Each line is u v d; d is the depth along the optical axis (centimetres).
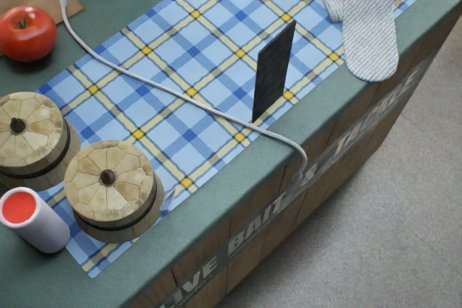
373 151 168.1
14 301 72.1
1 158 72.1
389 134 184.9
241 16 91.7
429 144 183.7
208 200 78.3
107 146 73.0
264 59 70.0
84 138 81.9
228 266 123.2
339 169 142.7
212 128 83.0
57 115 75.0
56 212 77.1
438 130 185.9
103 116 83.5
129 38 89.4
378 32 90.4
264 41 89.7
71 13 90.9
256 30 90.6
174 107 84.3
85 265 74.1
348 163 147.0
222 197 78.6
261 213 107.5
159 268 74.3
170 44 89.1
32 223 63.8
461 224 172.4
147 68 87.1
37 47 82.2
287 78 86.9
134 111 83.9
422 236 170.6
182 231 76.4
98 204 69.6
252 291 162.7
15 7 91.2
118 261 74.5
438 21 92.5
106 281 73.4
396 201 175.1
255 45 89.3
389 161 180.8
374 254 167.9
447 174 179.3
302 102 85.2
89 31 90.0
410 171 179.5
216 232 91.2
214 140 82.2
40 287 72.9
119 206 69.6
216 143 82.0
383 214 173.3
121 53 88.2
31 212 64.2
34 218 63.5
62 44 88.8
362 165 180.1
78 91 85.2
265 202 103.2
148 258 74.8
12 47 81.3
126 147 73.1
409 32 91.1
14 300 72.2
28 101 75.6
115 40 89.2
